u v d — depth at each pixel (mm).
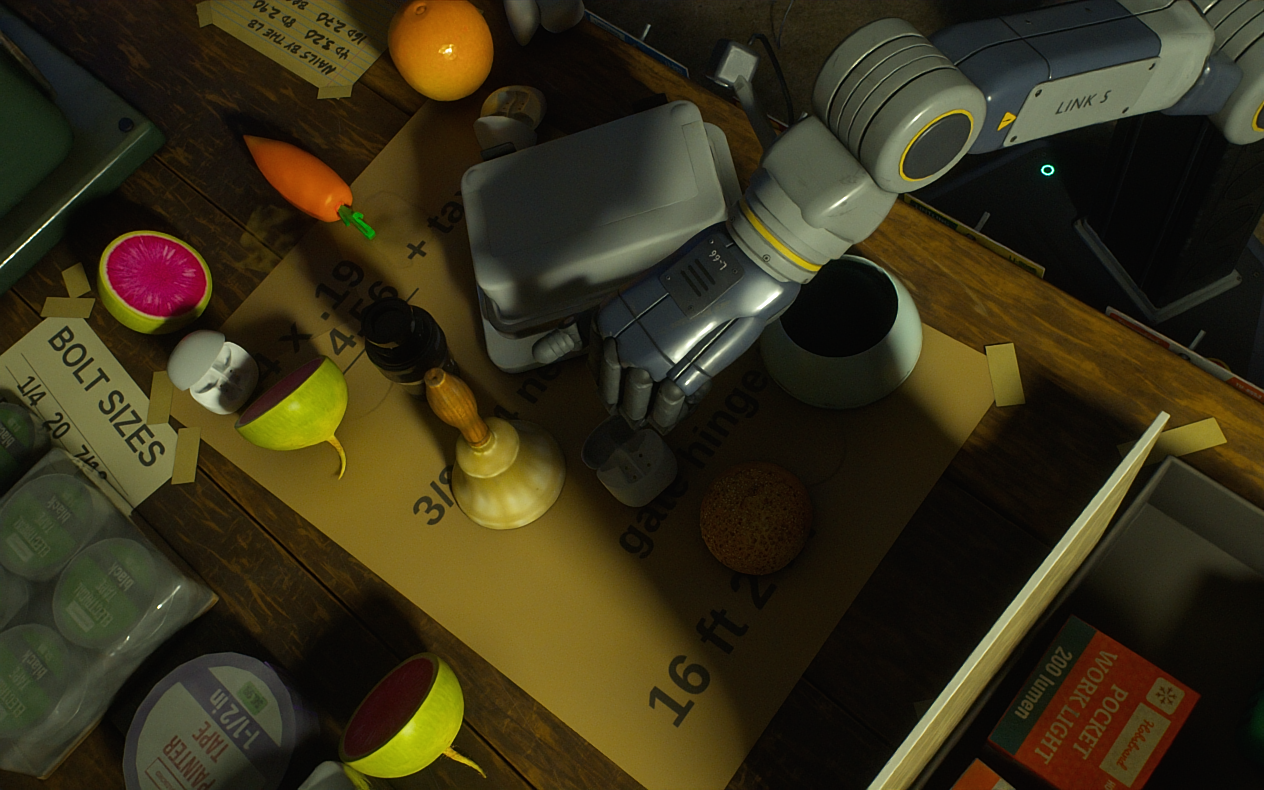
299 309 904
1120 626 692
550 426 822
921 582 729
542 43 970
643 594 758
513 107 919
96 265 961
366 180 945
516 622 767
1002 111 601
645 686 734
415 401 851
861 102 577
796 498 736
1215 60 676
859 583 735
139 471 871
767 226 608
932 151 580
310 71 1005
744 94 651
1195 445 732
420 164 941
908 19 2090
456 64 902
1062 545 475
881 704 704
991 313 795
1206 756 655
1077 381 764
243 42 1035
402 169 942
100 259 870
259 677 748
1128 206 1438
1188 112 702
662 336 629
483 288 809
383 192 936
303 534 825
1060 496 735
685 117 820
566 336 685
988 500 746
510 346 836
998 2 2068
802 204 596
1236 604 685
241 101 1006
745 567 734
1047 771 612
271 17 1040
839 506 758
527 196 827
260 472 851
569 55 959
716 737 713
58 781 783
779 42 2104
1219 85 691
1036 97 606
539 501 790
